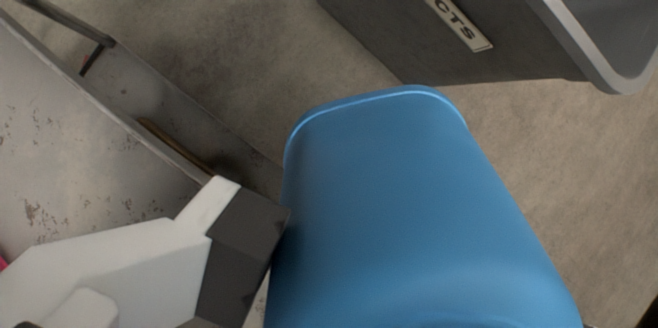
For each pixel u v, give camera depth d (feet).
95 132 0.856
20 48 0.798
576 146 4.235
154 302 0.169
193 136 2.909
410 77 3.416
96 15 3.175
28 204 0.831
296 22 3.540
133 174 0.882
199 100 3.431
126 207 0.884
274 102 3.561
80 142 0.850
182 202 0.910
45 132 0.829
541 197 4.185
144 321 0.171
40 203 0.838
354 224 0.189
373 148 0.278
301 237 0.209
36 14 3.046
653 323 4.826
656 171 4.559
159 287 0.167
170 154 0.842
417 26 2.443
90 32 2.274
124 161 0.876
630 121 4.392
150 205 0.896
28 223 0.834
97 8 3.170
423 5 2.147
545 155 4.154
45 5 1.674
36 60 0.810
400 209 0.190
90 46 3.189
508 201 0.221
